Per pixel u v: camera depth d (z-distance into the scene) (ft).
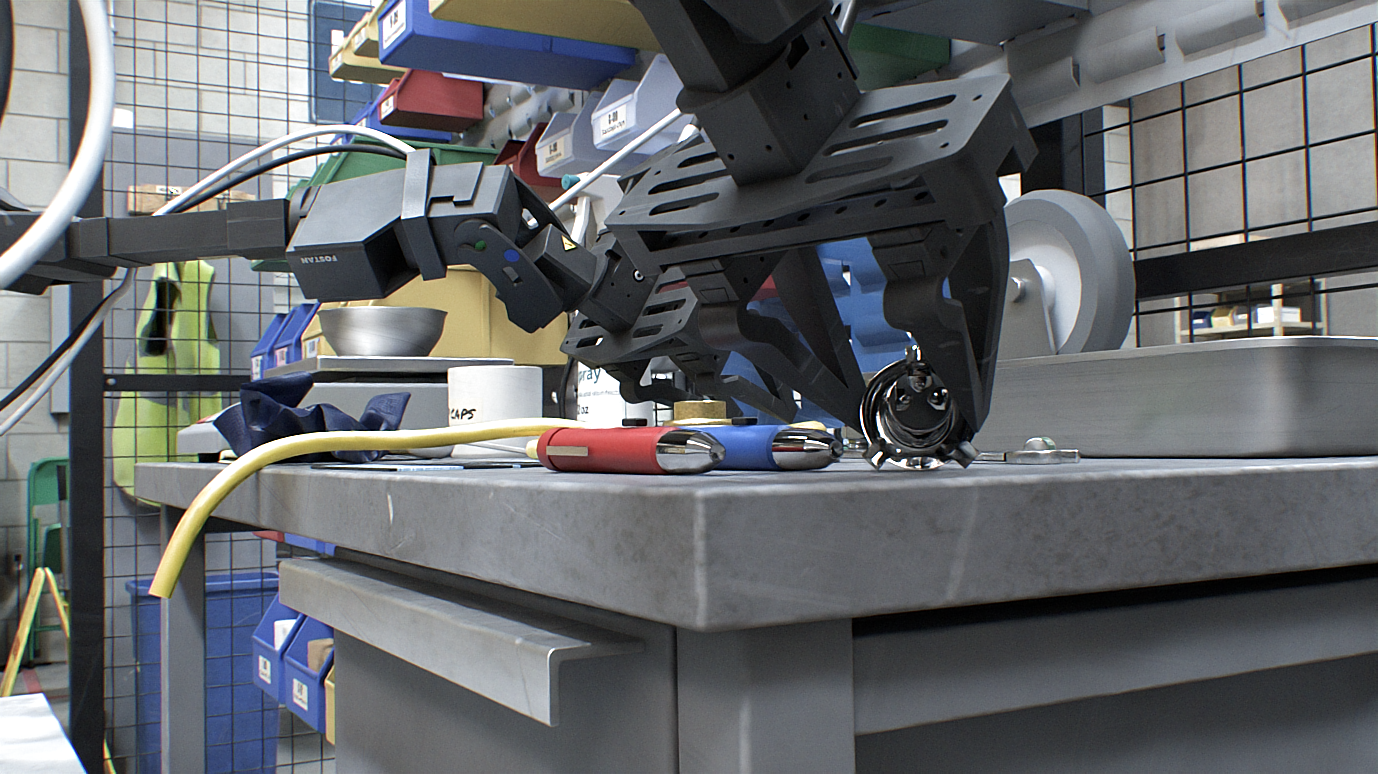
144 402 11.440
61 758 2.843
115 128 11.951
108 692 11.725
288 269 7.219
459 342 5.435
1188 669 1.518
